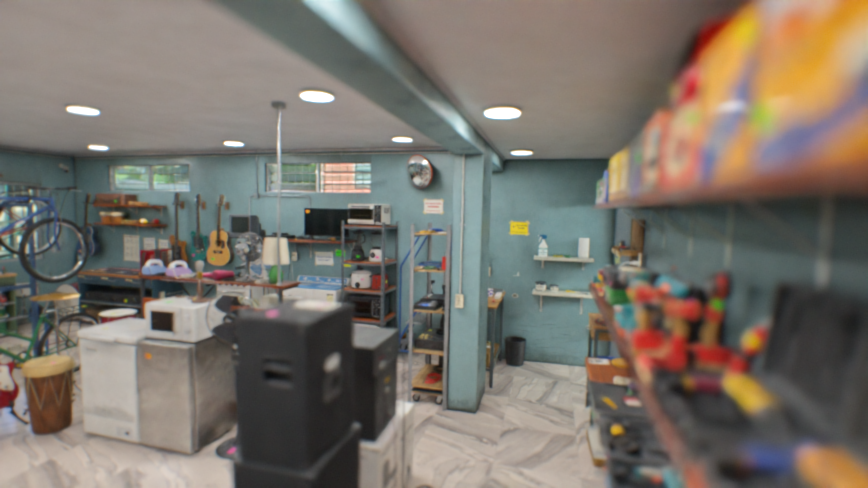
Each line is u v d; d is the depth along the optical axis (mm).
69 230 7036
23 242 4092
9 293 5857
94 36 2089
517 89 2309
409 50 1744
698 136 1055
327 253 5989
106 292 6531
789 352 1226
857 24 495
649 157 1586
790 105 638
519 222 5305
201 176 6437
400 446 2709
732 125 849
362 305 5642
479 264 3845
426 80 2032
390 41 1576
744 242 1645
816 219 1195
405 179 5638
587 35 1588
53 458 3054
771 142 691
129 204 6461
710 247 1998
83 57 2390
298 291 5546
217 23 1929
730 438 953
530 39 1640
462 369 3946
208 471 2973
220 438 3408
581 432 3637
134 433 3226
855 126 496
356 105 3416
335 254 5960
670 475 1802
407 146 5524
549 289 5267
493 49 1750
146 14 1843
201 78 2764
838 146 526
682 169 1175
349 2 1255
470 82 2204
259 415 1791
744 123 793
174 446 3132
